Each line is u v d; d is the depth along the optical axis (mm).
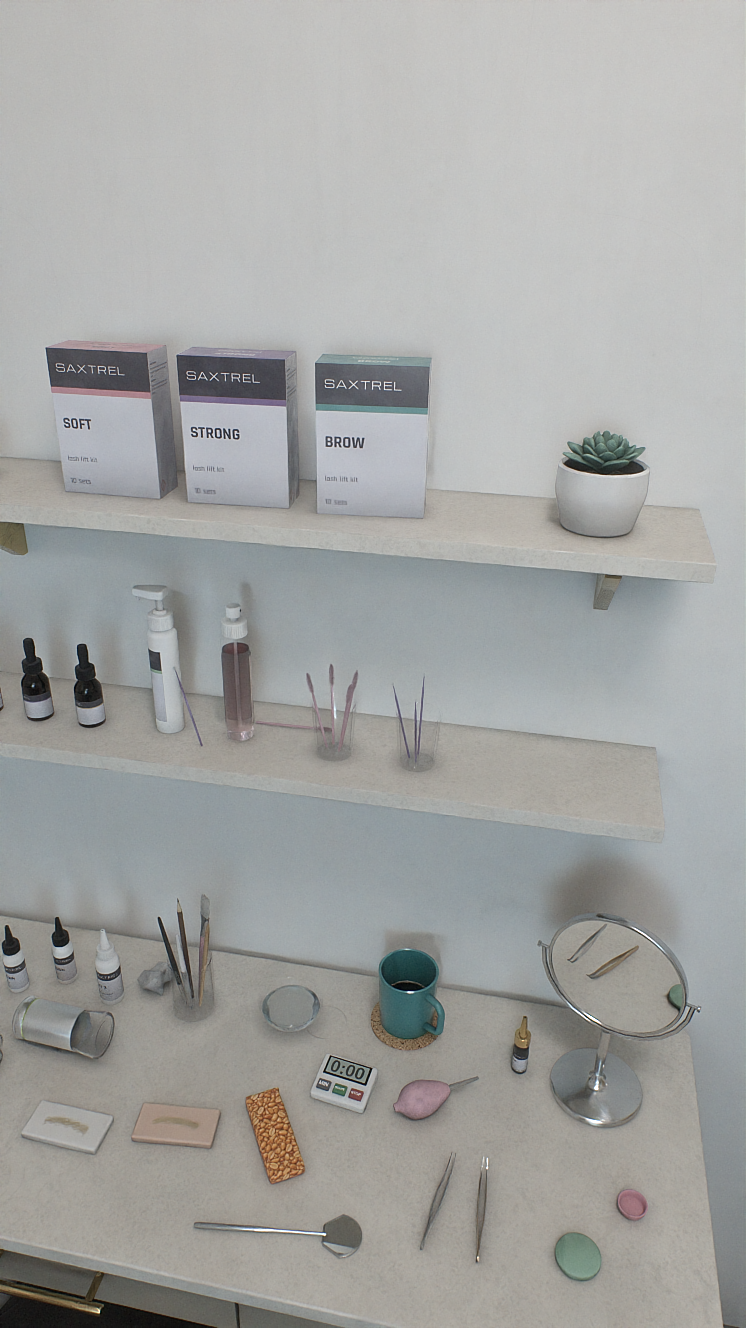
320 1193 1105
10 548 1165
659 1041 1308
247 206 967
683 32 831
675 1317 991
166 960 1427
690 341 942
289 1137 1152
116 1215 1078
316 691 1215
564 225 918
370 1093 1215
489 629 1128
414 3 860
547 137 887
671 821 1198
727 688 1102
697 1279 1026
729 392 956
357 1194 1105
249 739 1154
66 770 1360
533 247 932
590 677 1130
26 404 1114
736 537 1021
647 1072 1263
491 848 1273
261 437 959
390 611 1143
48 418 1117
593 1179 1126
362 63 890
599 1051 1203
